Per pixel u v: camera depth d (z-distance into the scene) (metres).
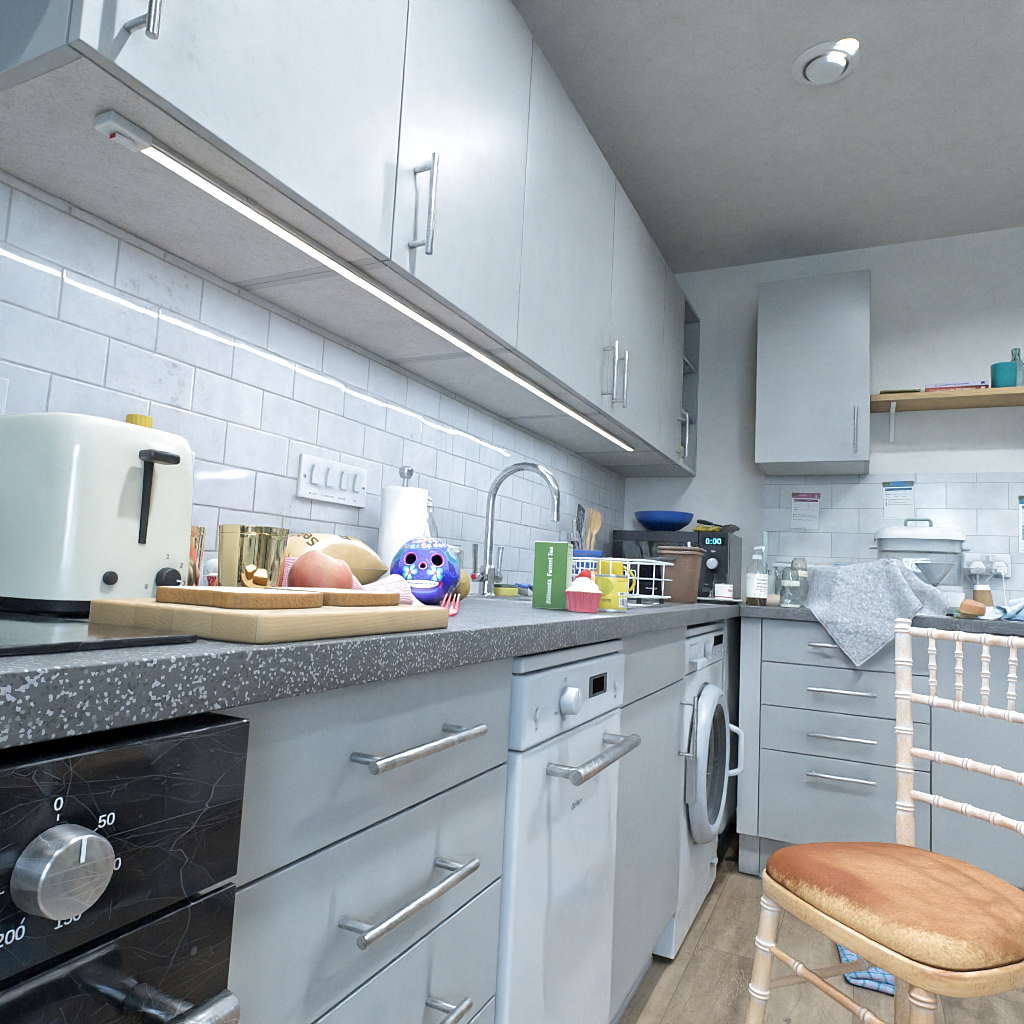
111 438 0.680
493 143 1.426
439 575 1.297
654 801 1.611
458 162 1.303
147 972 0.417
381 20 1.094
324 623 0.580
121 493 0.684
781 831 2.350
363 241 1.061
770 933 1.266
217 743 0.461
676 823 1.805
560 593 1.365
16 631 0.470
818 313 2.712
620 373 2.180
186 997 0.441
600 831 1.234
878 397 2.709
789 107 2.133
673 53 1.940
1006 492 2.662
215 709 0.465
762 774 2.394
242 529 0.808
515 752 0.951
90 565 0.657
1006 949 1.019
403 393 1.712
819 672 2.352
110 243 1.044
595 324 1.975
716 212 2.753
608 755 1.091
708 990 1.726
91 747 0.394
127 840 0.405
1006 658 2.137
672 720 1.760
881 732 2.257
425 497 1.562
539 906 1.001
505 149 1.474
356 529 1.555
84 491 0.657
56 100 0.766
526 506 2.342
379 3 1.089
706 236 2.946
